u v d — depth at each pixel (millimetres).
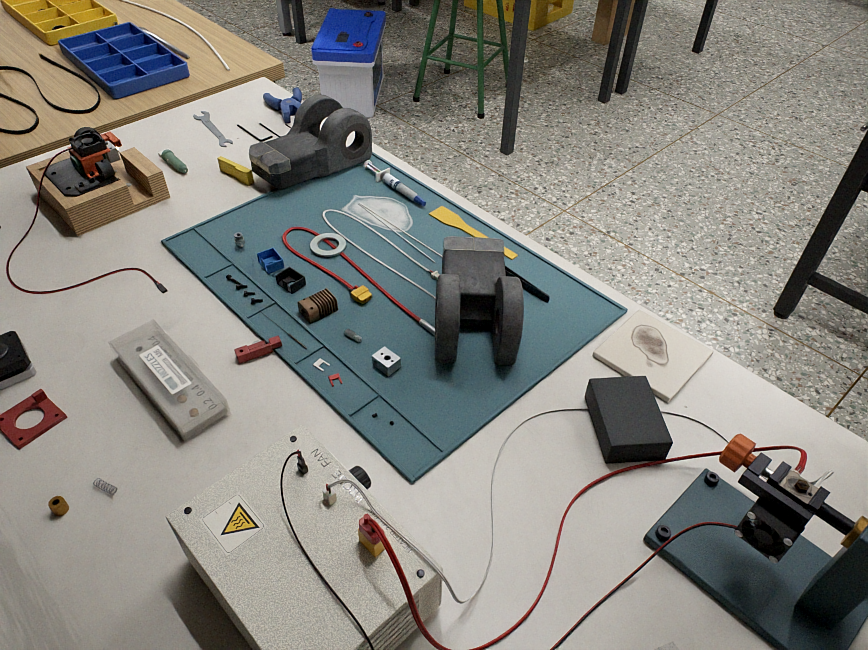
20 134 901
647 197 2138
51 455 549
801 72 2773
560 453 556
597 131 2425
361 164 855
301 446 484
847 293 1602
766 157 2312
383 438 560
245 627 395
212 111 952
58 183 757
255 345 622
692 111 2535
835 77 2743
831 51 2918
